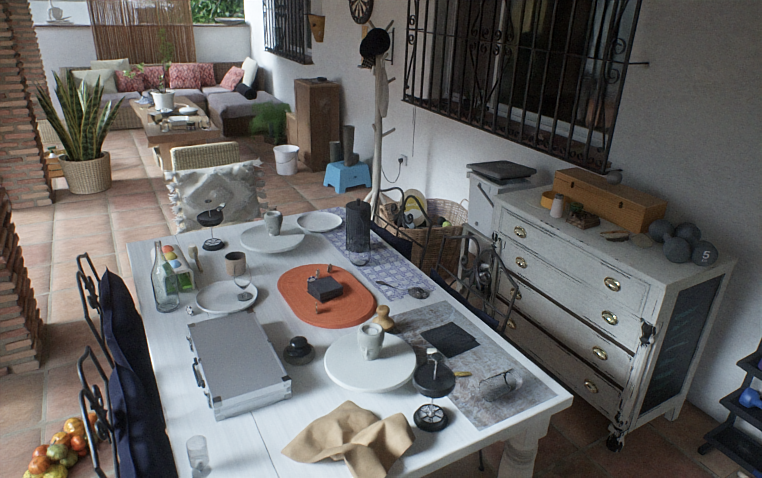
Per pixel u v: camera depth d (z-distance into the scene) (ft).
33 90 20.157
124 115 22.405
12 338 8.213
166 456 4.527
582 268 7.358
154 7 23.968
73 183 15.489
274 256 7.238
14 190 14.221
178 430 4.333
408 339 5.636
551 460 7.339
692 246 6.706
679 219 8.155
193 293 6.277
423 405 4.634
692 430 7.965
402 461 4.158
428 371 4.447
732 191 7.368
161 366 5.051
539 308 8.492
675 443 7.715
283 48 23.617
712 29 7.201
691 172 7.847
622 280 6.792
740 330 7.617
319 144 18.109
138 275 6.601
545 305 8.356
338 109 17.952
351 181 16.789
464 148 12.691
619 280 6.834
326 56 18.832
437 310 6.180
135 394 4.522
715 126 7.411
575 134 10.345
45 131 20.071
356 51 16.718
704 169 7.665
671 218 8.272
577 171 8.691
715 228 7.678
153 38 24.627
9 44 12.928
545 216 7.989
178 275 6.477
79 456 7.011
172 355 5.210
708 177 7.634
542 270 8.276
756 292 7.324
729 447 7.222
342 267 7.040
